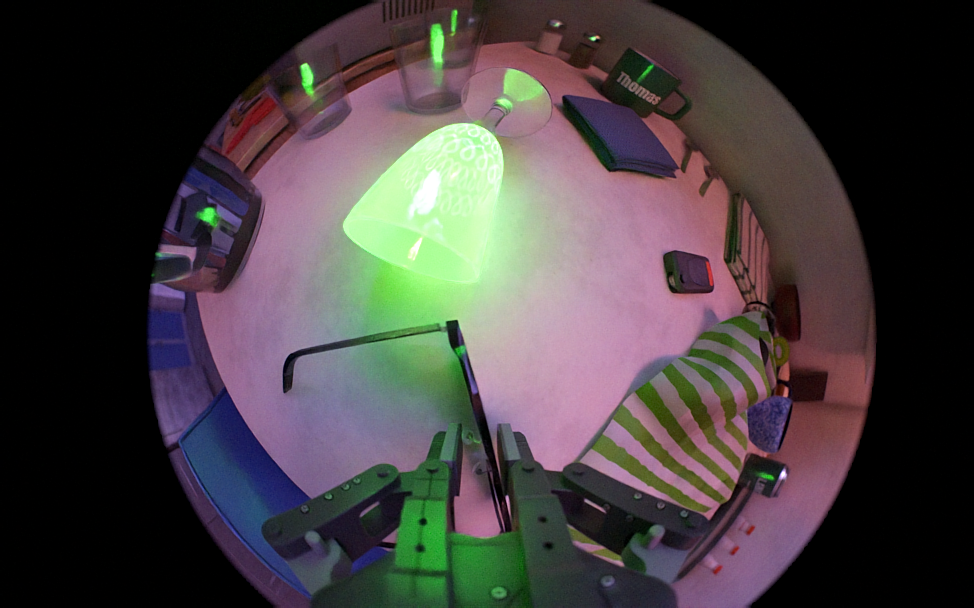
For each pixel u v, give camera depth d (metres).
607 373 0.143
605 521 0.052
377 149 0.111
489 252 0.128
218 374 0.501
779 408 0.134
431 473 0.065
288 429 0.098
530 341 0.132
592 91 0.153
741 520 0.201
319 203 0.104
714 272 0.175
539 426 0.133
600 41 0.083
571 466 0.074
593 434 0.141
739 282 0.180
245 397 0.086
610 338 0.143
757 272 0.178
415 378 0.120
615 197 0.148
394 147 0.114
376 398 0.115
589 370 0.140
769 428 0.138
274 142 0.099
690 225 0.168
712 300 0.172
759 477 0.143
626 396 0.146
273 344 0.097
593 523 0.059
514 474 0.070
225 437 0.076
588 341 0.140
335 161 0.104
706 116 0.128
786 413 0.119
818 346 0.156
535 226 0.134
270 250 0.094
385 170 0.114
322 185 0.103
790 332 0.175
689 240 0.166
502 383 0.129
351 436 0.110
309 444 0.102
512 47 0.134
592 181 0.144
